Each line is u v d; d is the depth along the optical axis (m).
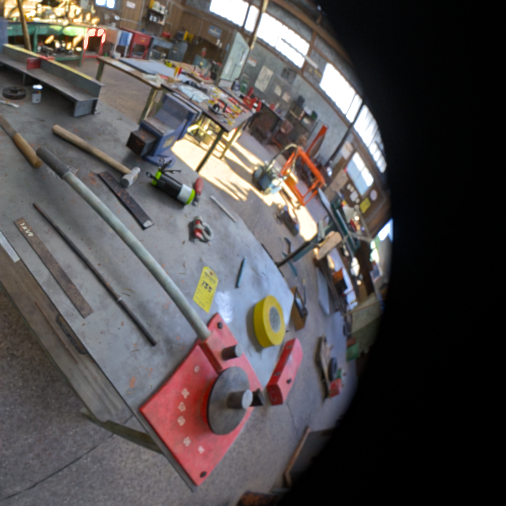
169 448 0.231
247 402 0.186
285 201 1.951
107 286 0.427
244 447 0.527
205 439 0.220
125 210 0.544
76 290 0.429
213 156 2.283
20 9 0.834
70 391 1.011
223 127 1.052
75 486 0.680
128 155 0.673
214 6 2.807
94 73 3.500
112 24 3.661
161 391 0.301
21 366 1.093
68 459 0.787
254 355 0.307
